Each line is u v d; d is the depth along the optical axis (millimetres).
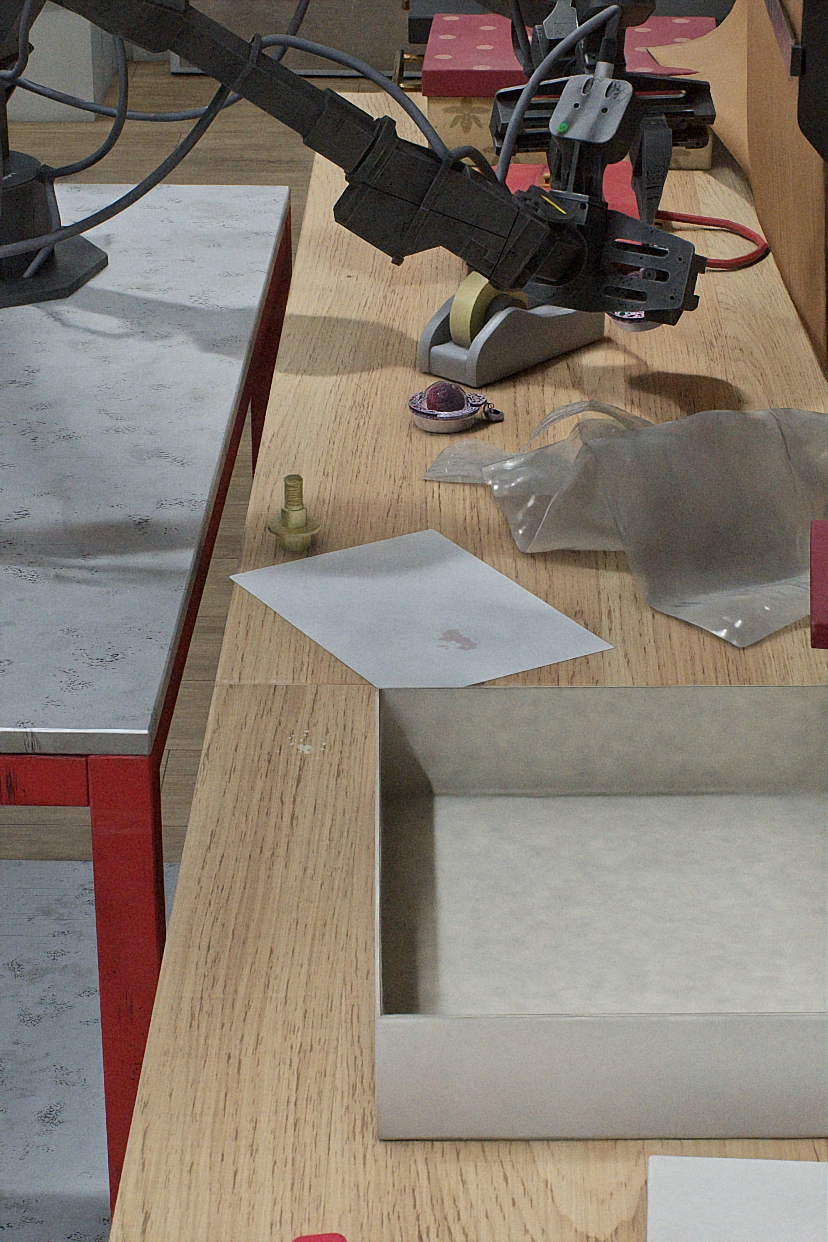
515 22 2196
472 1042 1371
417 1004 1494
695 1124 1390
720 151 2815
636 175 2155
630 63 2747
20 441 2154
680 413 2216
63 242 2529
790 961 1530
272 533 1988
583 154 1958
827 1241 1292
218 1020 1486
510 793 1689
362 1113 1414
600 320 2348
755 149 2441
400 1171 1372
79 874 2798
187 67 6533
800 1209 1313
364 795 1693
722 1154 1384
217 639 4010
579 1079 1379
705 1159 1346
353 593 1934
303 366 2306
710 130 2744
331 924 1567
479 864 1619
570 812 1670
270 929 1563
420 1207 1348
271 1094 1428
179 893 1597
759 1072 1379
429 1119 1388
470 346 2256
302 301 2440
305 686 1815
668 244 1963
